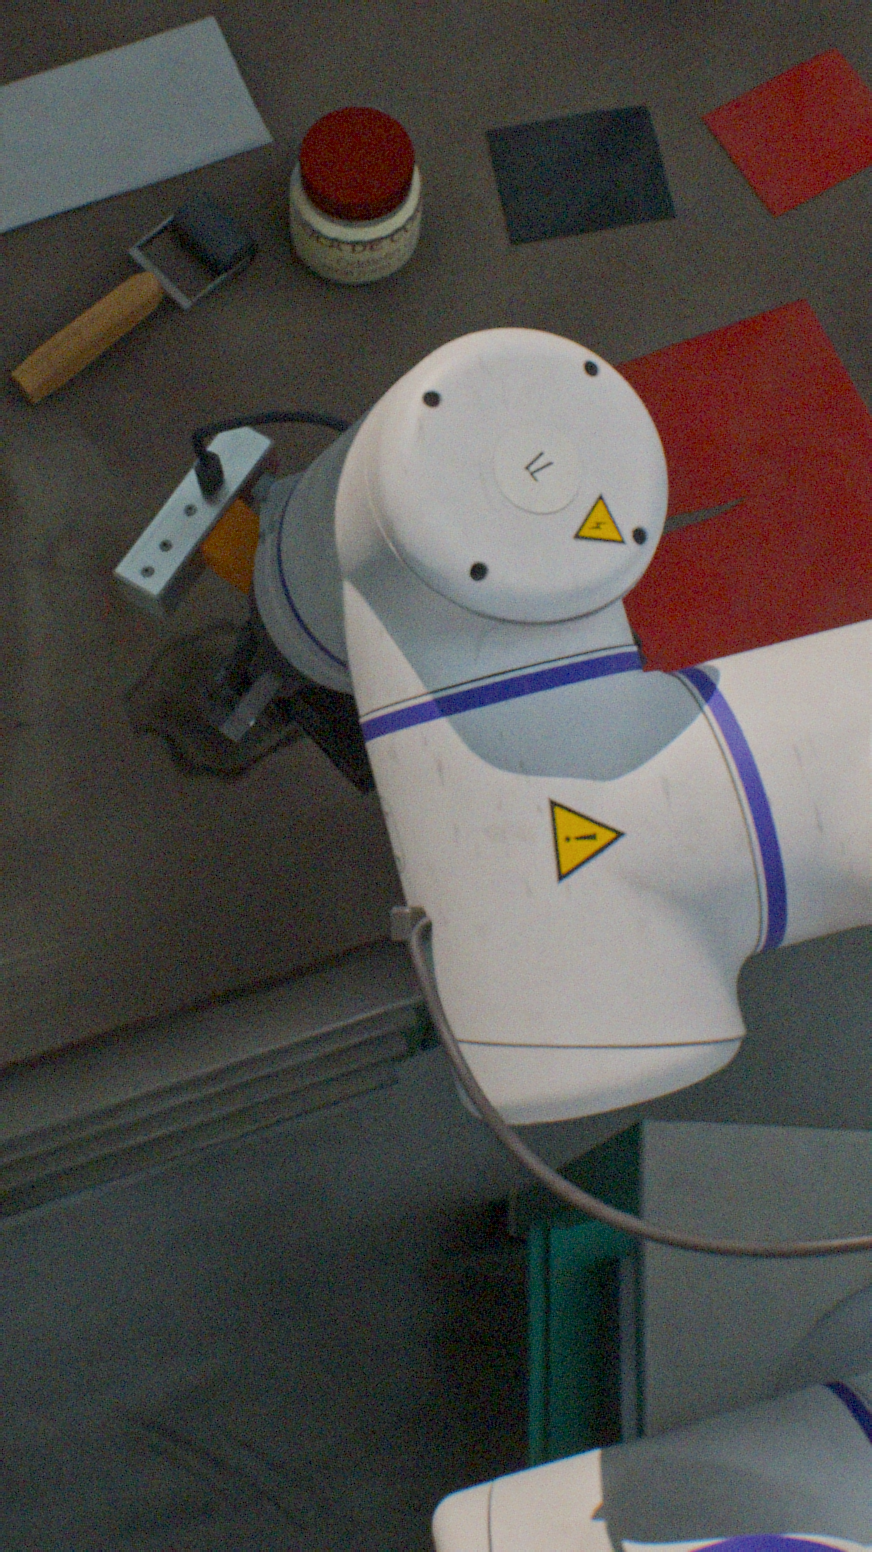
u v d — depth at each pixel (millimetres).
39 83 1196
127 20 1216
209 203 1133
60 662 1056
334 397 1115
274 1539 1692
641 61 1201
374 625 658
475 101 1191
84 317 1110
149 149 1175
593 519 621
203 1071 1074
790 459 1097
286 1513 1700
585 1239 1577
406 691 650
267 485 774
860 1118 1822
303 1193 1800
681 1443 777
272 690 853
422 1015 1452
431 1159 1811
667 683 666
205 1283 1772
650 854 629
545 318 1134
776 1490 736
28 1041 980
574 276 1144
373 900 1006
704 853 631
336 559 669
